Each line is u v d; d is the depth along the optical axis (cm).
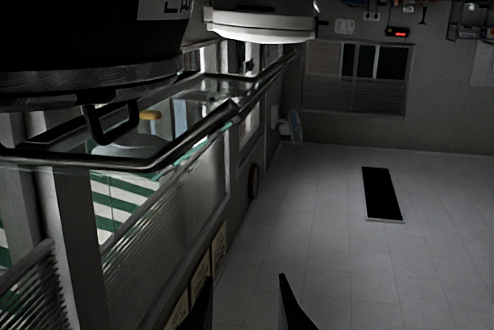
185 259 216.1
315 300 268.3
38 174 106.5
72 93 38.9
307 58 528.3
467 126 552.5
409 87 537.3
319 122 557.5
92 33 37.2
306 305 263.3
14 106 36.8
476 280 301.6
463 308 271.8
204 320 19.6
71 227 116.2
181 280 211.7
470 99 540.1
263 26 170.1
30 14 33.2
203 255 246.3
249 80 167.0
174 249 205.6
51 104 38.3
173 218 199.1
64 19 34.9
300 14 175.8
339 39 518.1
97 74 39.0
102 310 136.4
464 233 365.3
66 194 112.8
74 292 119.7
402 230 362.1
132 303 161.0
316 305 264.0
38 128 102.1
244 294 269.3
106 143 47.6
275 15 169.6
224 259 298.0
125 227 150.9
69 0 34.3
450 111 546.4
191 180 221.6
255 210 377.8
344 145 565.8
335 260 311.8
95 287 131.2
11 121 97.0
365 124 556.2
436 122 552.0
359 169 493.6
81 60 38.0
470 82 531.8
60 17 34.6
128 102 54.1
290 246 325.5
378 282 290.6
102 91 54.0
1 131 97.7
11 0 32.0
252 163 372.3
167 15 42.9
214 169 258.2
